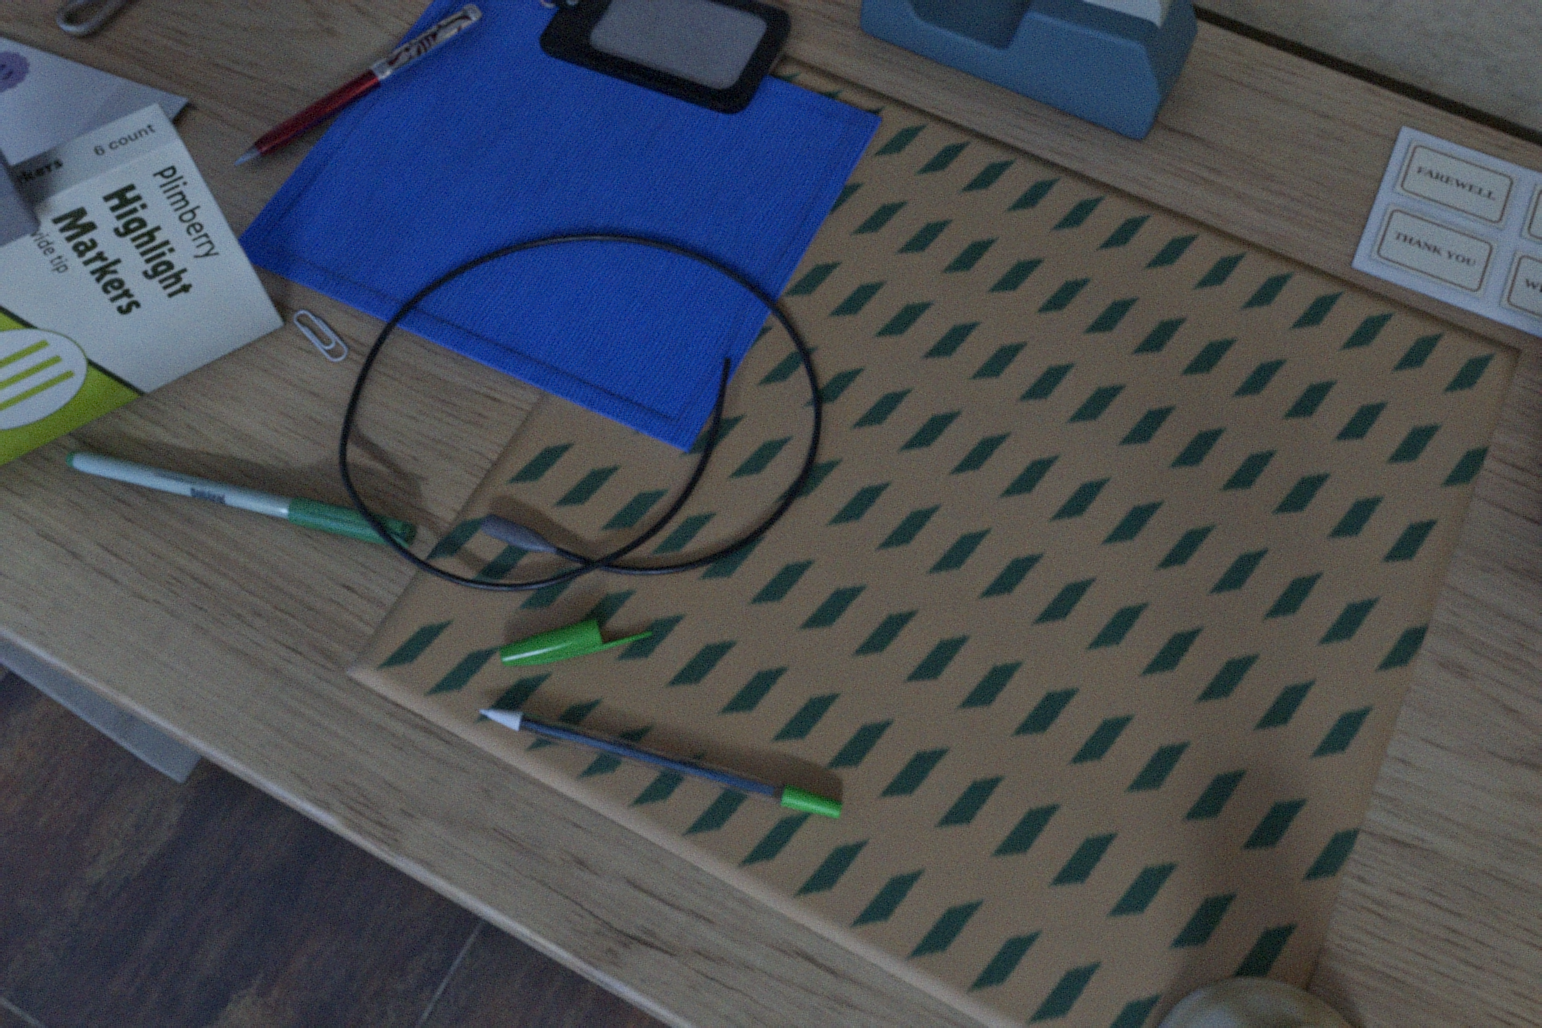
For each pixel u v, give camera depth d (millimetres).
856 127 635
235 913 1351
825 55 659
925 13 642
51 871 1368
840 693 515
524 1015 1310
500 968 1329
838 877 484
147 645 522
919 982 469
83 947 1336
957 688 516
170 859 1374
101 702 1216
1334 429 568
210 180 623
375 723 509
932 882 484
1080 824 493
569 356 578
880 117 638
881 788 499
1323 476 558
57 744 1427
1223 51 662
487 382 576
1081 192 622
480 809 495
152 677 516
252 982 1322
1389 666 521
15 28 664
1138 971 470
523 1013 1311
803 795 489
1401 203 619
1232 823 494
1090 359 582
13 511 547
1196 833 492
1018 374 579
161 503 549
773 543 542
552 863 486
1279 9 671
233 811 1396
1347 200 622
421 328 584
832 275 601
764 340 586
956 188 623
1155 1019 464
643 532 544
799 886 483
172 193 498
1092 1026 463
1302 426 568
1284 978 469
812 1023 463
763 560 539
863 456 560
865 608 530
